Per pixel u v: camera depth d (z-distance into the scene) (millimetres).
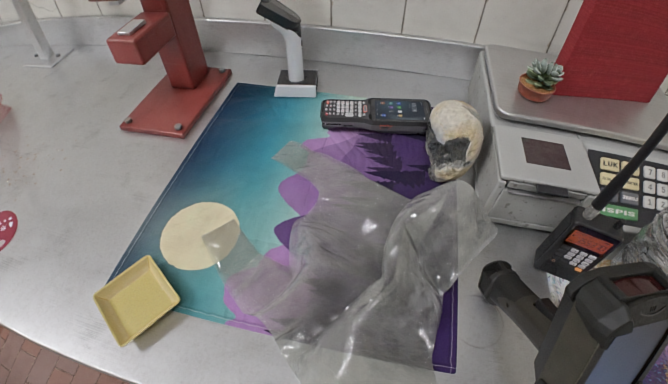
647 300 187
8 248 449
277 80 711
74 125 625
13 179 536
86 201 507
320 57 749
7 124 635
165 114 621
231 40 758
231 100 664
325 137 597
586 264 386
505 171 404
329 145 585
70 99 681
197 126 617
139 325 384
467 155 457
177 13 565
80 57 797
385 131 591
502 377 357
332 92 684
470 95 636
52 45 853
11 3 772
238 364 366
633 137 435
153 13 539
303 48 740
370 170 549
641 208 428
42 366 1084
